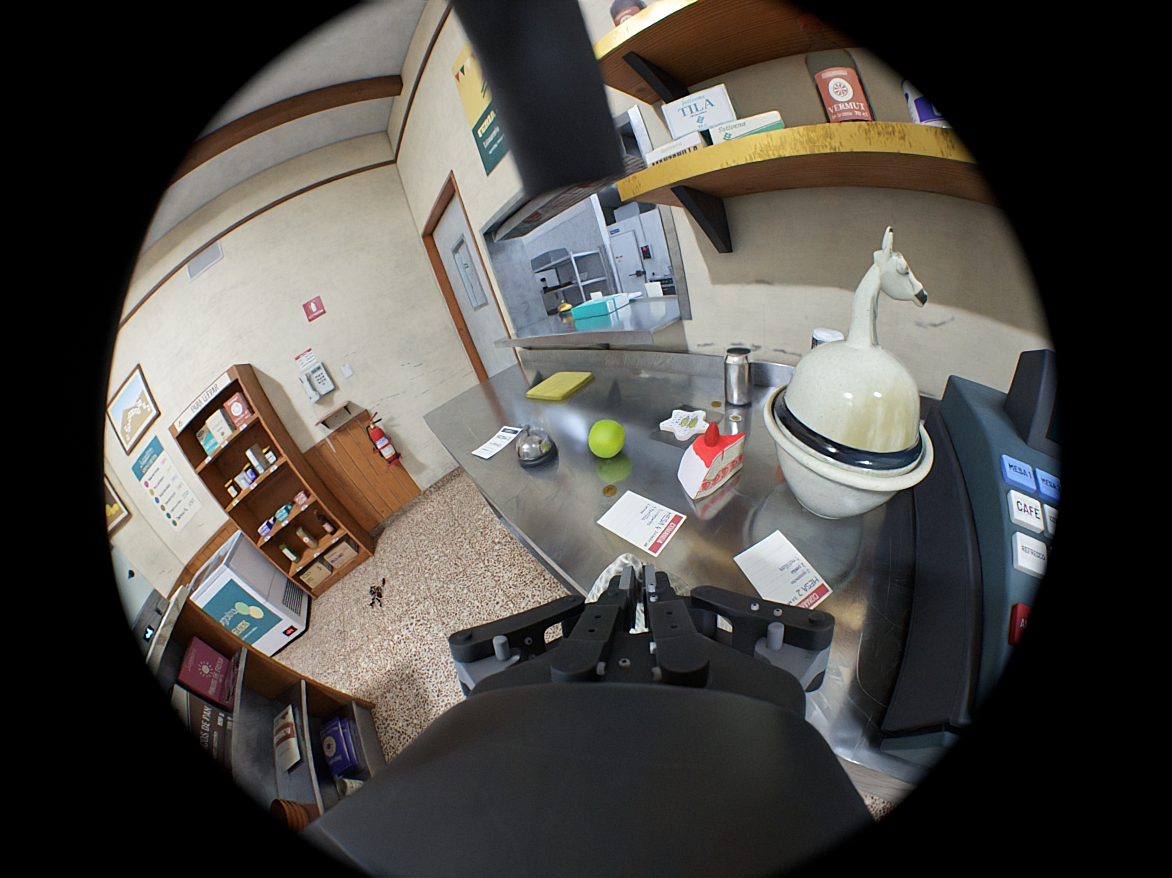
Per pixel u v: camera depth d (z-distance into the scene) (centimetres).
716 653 5.3
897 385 13.4
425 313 181.5
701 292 55.7
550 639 99.3
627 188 32.3
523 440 53.8
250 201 53.3
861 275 26.7
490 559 146.7
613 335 66.4
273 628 88.5
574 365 104.6
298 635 105.9
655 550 31.3
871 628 12.8
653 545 32.0
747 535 28.4
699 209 33.3
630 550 32.5
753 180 25.3
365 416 170.5
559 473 50.2
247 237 65.1
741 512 31.4
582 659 5.1
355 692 76.7
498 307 129.3
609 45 13.3
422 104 62.3
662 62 16.4
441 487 227.9
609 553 33.0
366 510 183.7
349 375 154.7
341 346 145.5
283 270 96.4
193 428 68.4
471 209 96.4
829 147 10.5
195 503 71.3
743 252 42.5
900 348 26.5
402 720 67.4
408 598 131.4
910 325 22.9
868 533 20.4
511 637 7.7
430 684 84.8
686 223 47.1
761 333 50.2
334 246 116.6
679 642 5.2
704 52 12.2
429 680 86.6
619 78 21.4
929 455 12.8
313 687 50.4
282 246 88.6
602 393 74.6
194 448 66.5
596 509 40.2
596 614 7.9
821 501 21.7
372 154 100.4
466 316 190.5
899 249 18.1
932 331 19.4
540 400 83.4
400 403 188.0
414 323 178.3
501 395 99.9
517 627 8.1
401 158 108.0
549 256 288.1
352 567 159.9
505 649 7.1
